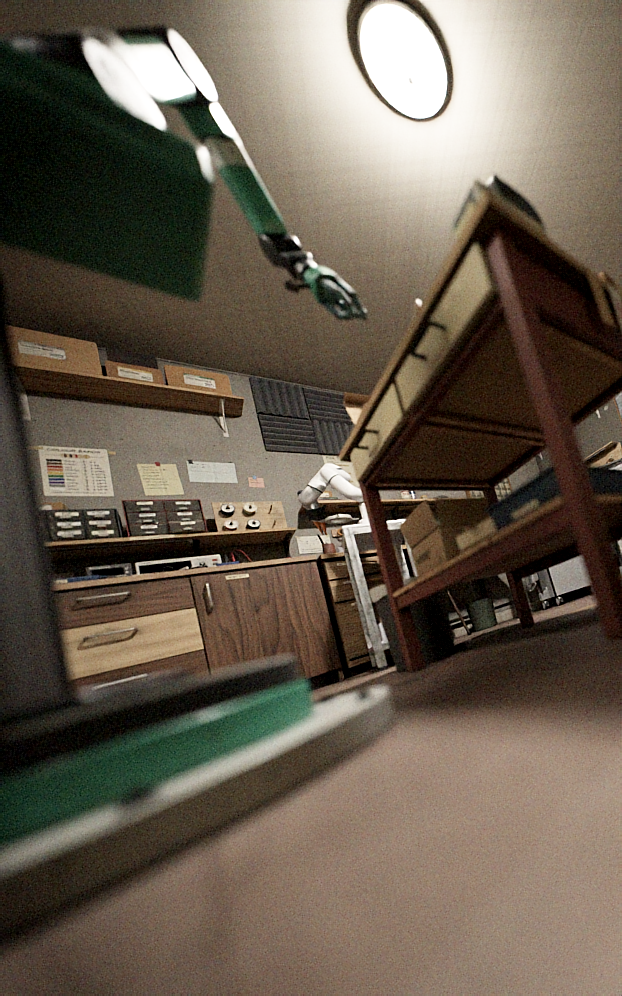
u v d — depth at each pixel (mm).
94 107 465
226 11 1211
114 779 314
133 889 248
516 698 437
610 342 904
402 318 2568
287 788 341
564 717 316
